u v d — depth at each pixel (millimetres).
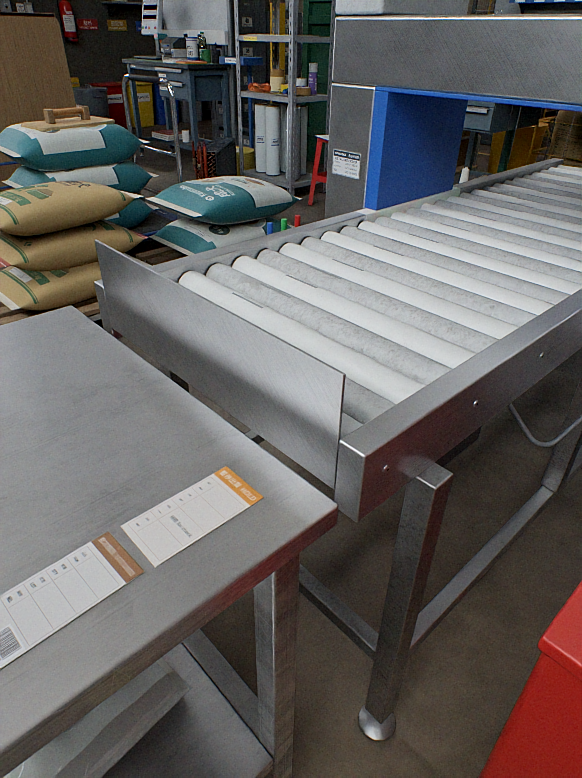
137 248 3139
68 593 423
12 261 1891
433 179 1353
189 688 850
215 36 4548
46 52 3594
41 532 475
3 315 2069
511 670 1085
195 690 847
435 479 635
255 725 806
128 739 750
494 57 937
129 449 572
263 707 717
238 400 664
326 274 947
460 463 1608
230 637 1133
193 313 665
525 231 1187
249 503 507
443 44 994
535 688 481
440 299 864
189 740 787
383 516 1425
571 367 1044
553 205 1399
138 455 564
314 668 1081
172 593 426
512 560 1313
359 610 1191
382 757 950
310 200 3980
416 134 1232
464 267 996
